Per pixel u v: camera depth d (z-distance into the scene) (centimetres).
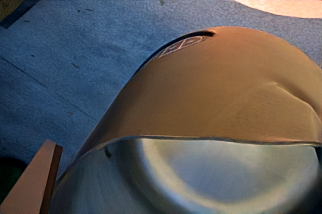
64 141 265.1
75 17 185.5
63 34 195.4
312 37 158.8
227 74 16.8
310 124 14.9
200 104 15.1
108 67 203.2
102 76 209.3
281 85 17.3
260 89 16.2
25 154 292.6
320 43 159.8
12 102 249.3
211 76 16.6
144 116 14.8
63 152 275.6
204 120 14.3
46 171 14.4
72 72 213.6
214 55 18.2
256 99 15.6
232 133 13.8
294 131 14.2
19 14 193.0
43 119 253.3
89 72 209.9
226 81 16.3
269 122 14.5
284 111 15.3
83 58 203.6
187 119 14.4
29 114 253.7
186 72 17.1
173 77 16.9
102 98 222.2
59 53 205.8
